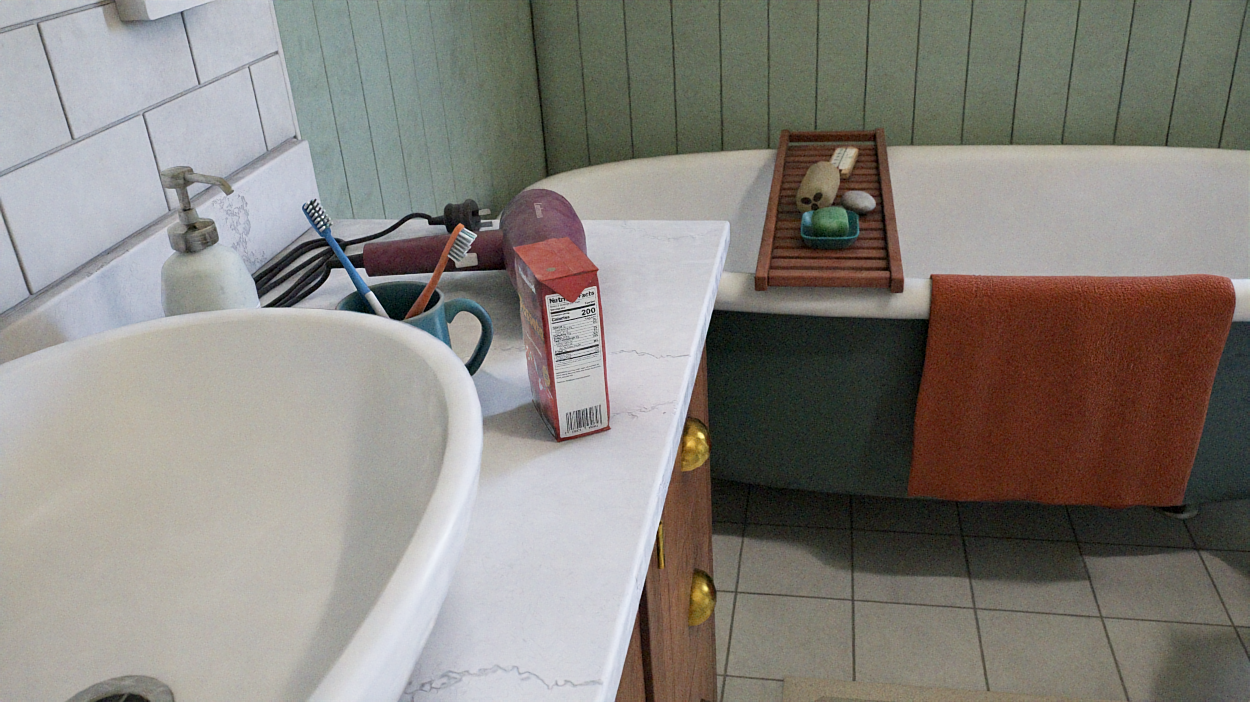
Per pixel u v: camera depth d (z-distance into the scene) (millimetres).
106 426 689
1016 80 2109
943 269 2136
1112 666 1619
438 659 591
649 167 2105
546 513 709
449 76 1754
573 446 783
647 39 2201
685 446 1068
